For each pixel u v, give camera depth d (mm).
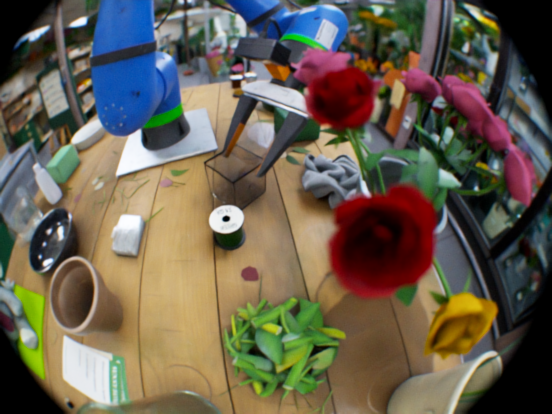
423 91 198
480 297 899
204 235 351
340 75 120
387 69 2660
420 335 216
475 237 1075
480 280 961
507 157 94
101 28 151
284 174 458
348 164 456
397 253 93
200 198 408
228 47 2223
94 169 480
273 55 232
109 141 582
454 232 1381
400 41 1660
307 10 271
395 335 226
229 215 318
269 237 352
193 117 629
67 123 2071
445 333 73
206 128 574
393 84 1975
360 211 106
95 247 314
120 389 147
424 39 1147
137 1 151
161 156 486
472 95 113
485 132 124
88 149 560
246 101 364
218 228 302
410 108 1750
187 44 4482
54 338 159
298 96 316
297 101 317
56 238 300
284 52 243
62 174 422
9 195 626
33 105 2157
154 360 200
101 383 141
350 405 159
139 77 247
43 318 176
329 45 288
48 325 172
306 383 180
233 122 377
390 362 197
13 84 1127
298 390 174
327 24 267
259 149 519
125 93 246
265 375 185
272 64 264
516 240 611
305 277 304
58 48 1087
